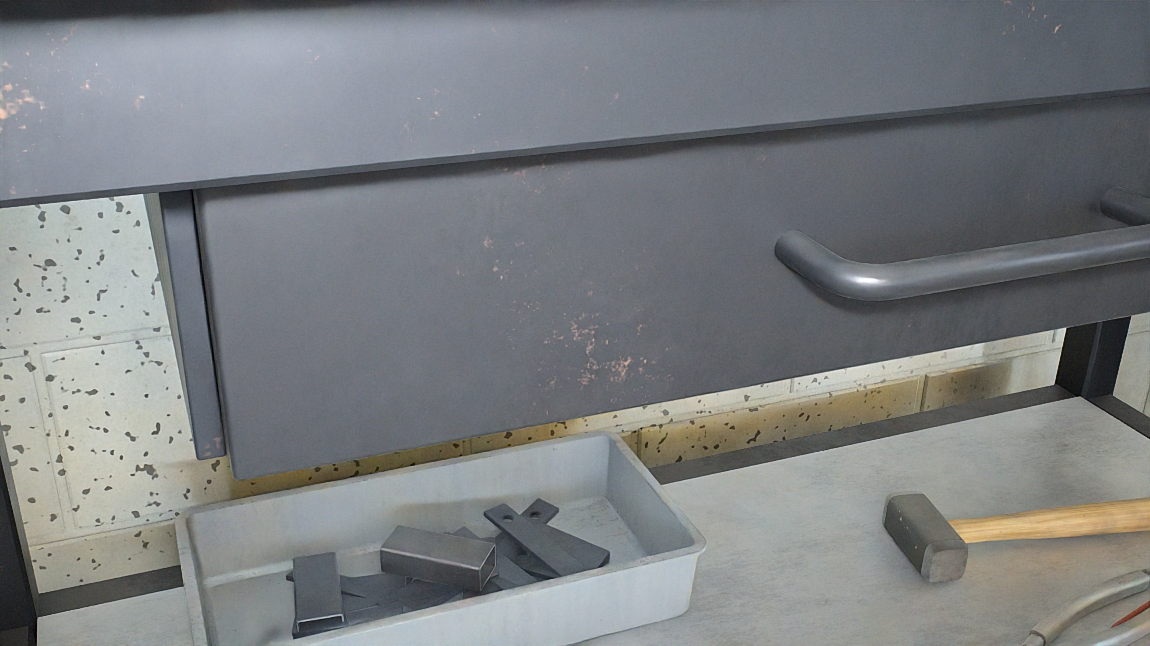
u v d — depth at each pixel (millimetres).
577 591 945
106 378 1090
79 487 1123
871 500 1177
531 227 304
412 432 316
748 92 273
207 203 270
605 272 318
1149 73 317
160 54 221
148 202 416
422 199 290
